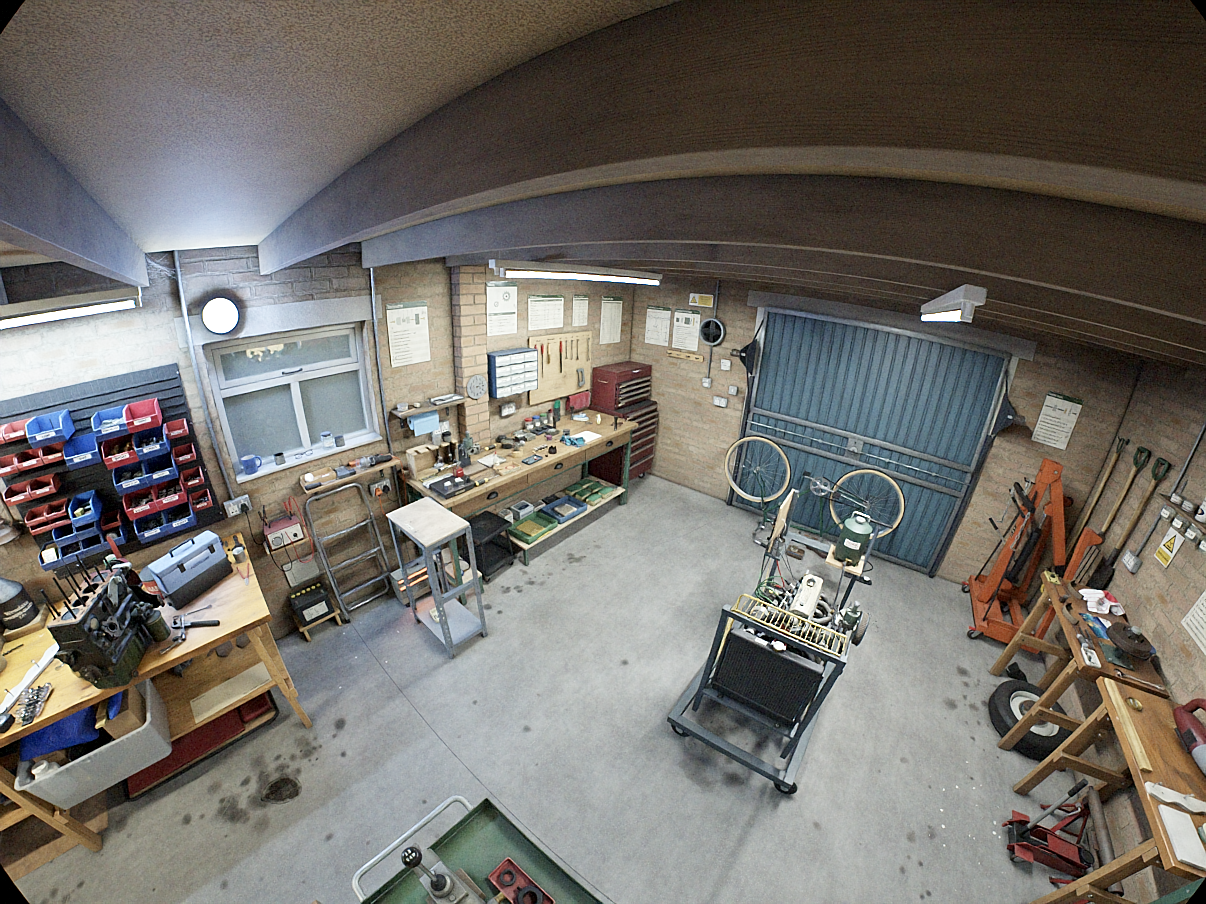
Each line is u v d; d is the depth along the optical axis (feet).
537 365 10.859
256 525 6.438
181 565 4.281
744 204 2.661
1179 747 2.367
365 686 6.576
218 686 4.753
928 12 0.538
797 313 10.907
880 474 9.798
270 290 5.667
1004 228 1.693
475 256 7.623
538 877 2.572
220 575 4.946
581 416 12.860
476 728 6.167
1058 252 1.536
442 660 7.473
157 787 3.558
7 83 0.509
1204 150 0.319
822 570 10.731
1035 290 2.748
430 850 2.369
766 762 5.172
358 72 1.160
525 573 10.319
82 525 3.824
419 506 7.507
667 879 4.053
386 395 8.174
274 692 5.962
